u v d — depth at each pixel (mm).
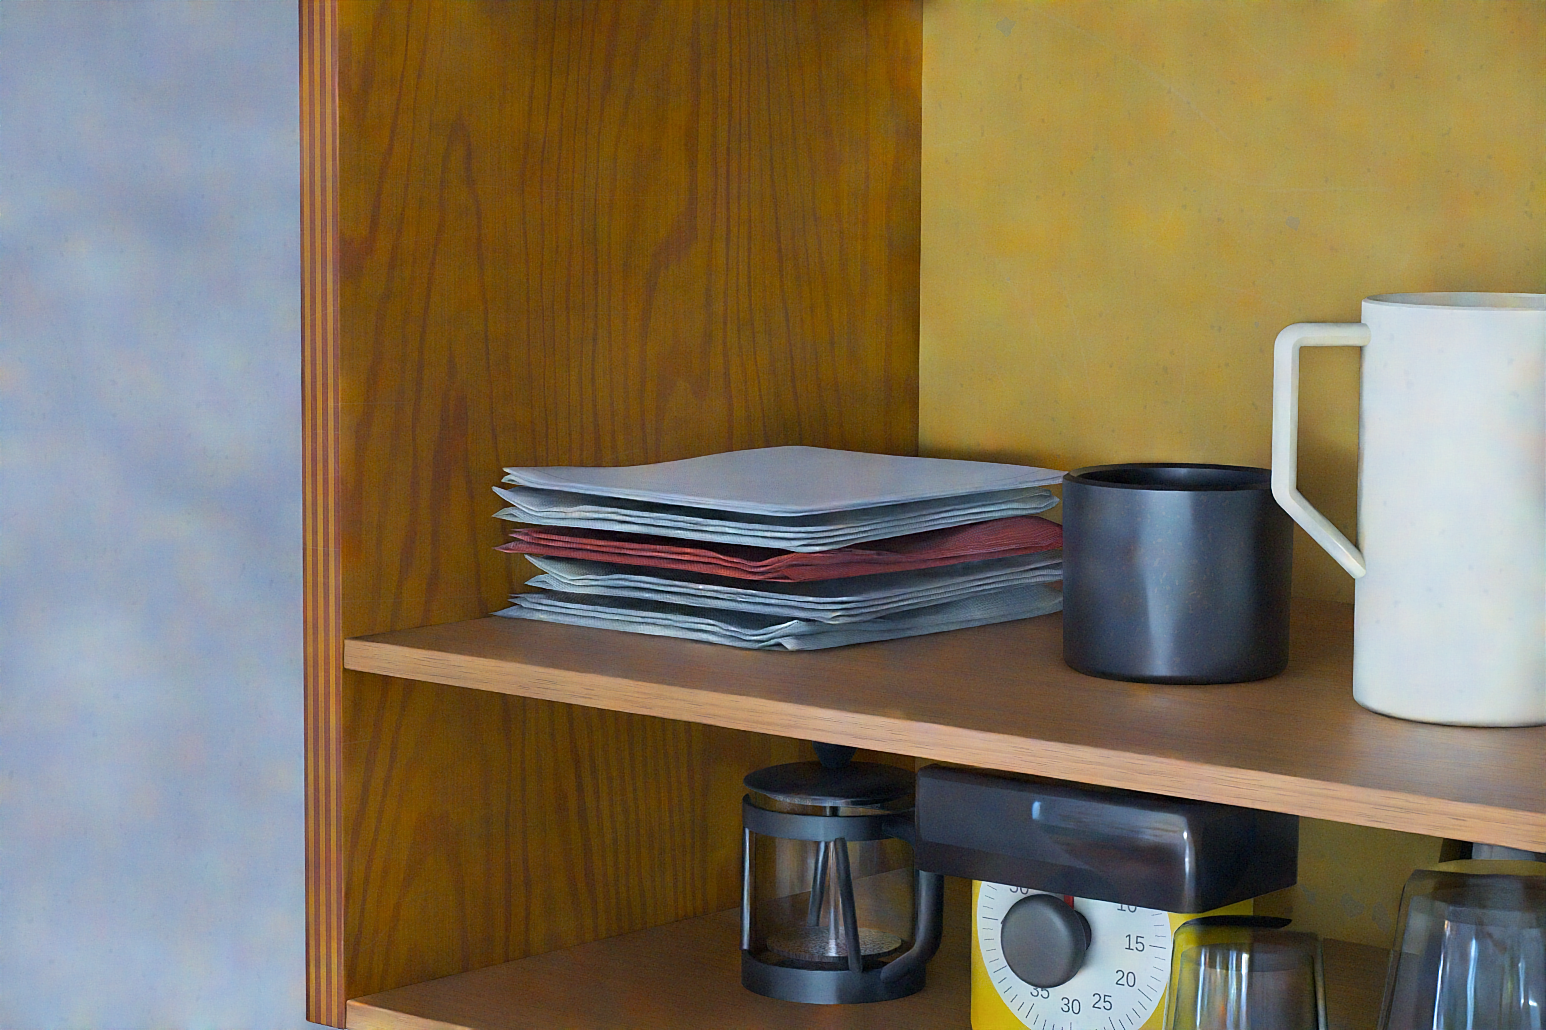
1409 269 1338
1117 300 1418
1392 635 1124
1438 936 1353
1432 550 1113
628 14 1346
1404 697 1122
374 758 1285
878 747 1128
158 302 1358
